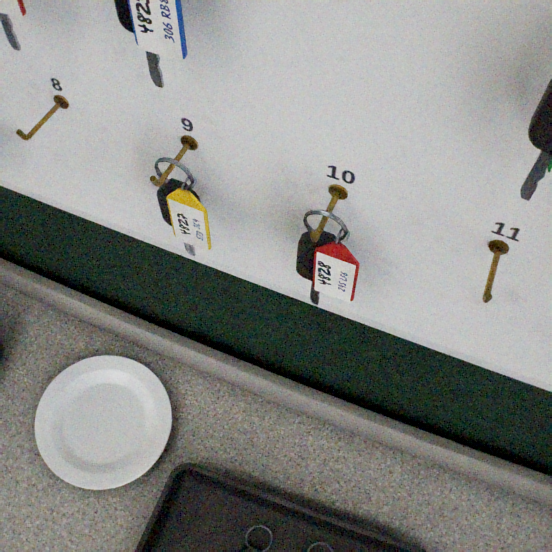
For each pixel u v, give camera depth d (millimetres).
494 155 363
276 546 709
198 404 806
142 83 439
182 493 740
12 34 410
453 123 358
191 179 457
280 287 587
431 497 742
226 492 739
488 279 405
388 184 420
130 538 714
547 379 528
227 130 443
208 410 802
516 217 395
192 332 804
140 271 724
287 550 706
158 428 773
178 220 492
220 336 778
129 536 716
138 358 839
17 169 616
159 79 388
